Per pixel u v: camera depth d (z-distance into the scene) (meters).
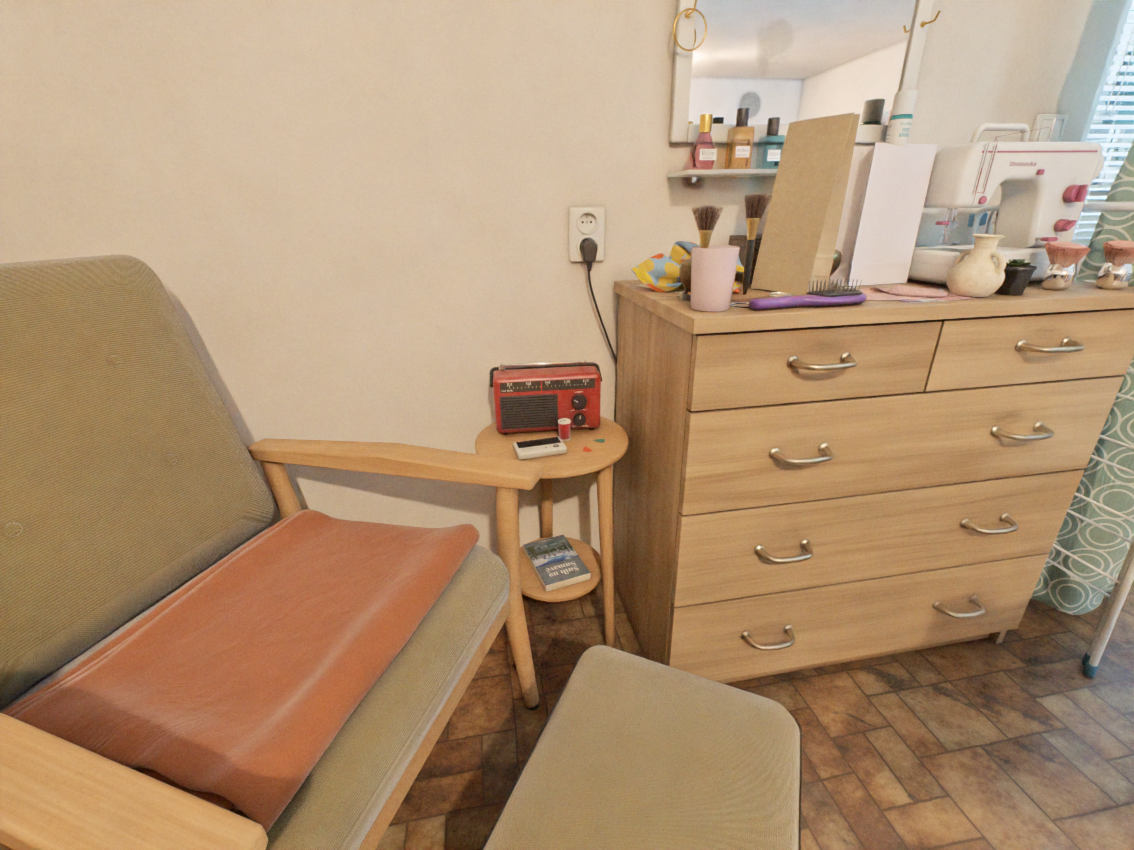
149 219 0.993
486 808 0.933
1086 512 1.195
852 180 1.006
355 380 1.179
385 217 1.063
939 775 0.972
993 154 0.921
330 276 1.087
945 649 1.244
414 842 0.885
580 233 1.133
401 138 1.015
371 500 1.300
